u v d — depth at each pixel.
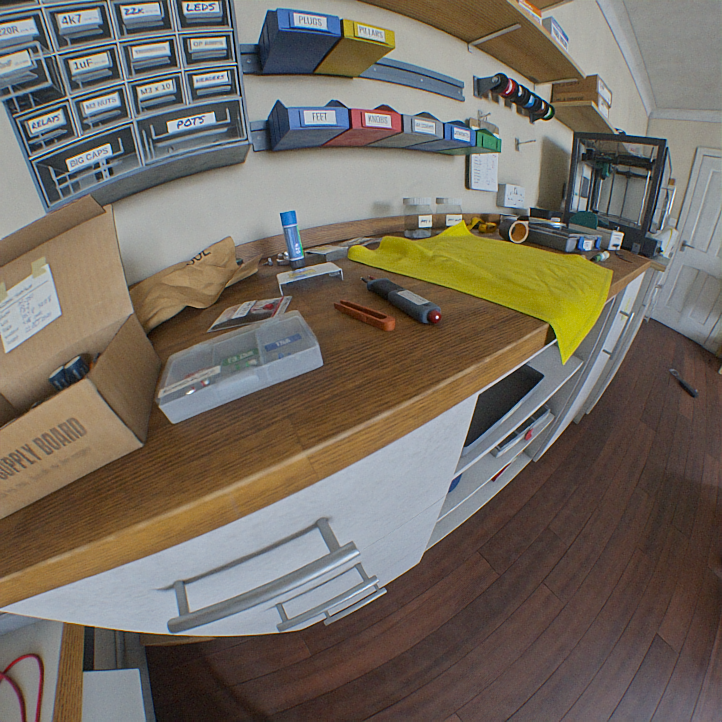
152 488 0.092
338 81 0.350
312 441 0.115
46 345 0.111
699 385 1.175
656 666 0.260
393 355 0.166
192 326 0.243
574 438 1.064
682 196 1.222
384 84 0.391
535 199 0.875
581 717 0.241
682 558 0.477
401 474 0.196
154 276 0.330
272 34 0.179
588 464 0.938
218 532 0.117
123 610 0.104
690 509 0.604
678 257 1.543
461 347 0.168
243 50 0.223
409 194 0.608
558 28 0.268
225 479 0.099
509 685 0.379
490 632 0.526
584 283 0.267
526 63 0.407
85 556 0.062
